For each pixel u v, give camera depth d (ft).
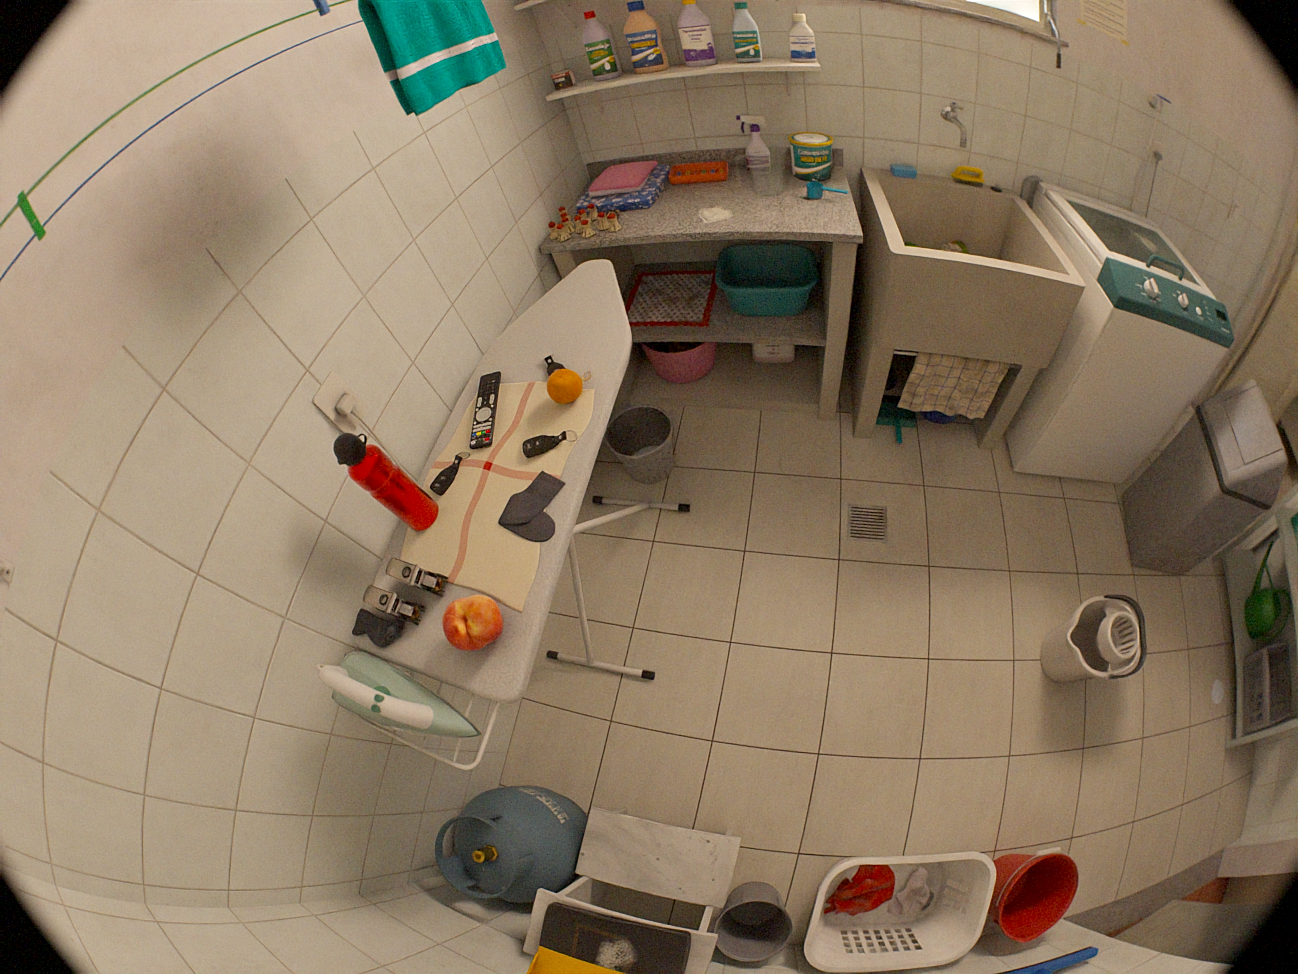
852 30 2.874
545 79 3.842
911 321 3.846
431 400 3.302
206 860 1.141
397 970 1.444
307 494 2.290
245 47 0.996
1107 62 1.658
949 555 4.697
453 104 2.756
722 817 3.818
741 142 4.455
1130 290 2.404
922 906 2.677
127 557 1.175
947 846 3.066
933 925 2.464
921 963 1.947
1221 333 1.971
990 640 4.078
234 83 1.081
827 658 4.464
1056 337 3.334
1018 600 4.195
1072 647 3.080
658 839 3.179
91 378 0.932
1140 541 3.703
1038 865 2.428
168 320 1.285
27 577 0.601
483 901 2.946
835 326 4.637
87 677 0.842
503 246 3.874
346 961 1.292
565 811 3.540
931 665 4.138
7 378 0.461
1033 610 4.080
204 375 1.552
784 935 2.577
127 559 1.174
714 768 4.110
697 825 3.817
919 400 4.839
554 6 3.157
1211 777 1.855
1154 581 3.630
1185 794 1.999
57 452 0.792
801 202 3.959
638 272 6.260
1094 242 2.683
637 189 4.402
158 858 0.835
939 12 2.302
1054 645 3.511
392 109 2.224
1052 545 4.374
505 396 3.204
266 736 1.857
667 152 4.764
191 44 0.668
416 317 3.012
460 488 2.843
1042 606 4.065
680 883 2.926
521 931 2.573
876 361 4.581
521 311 4.339
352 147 2.051
